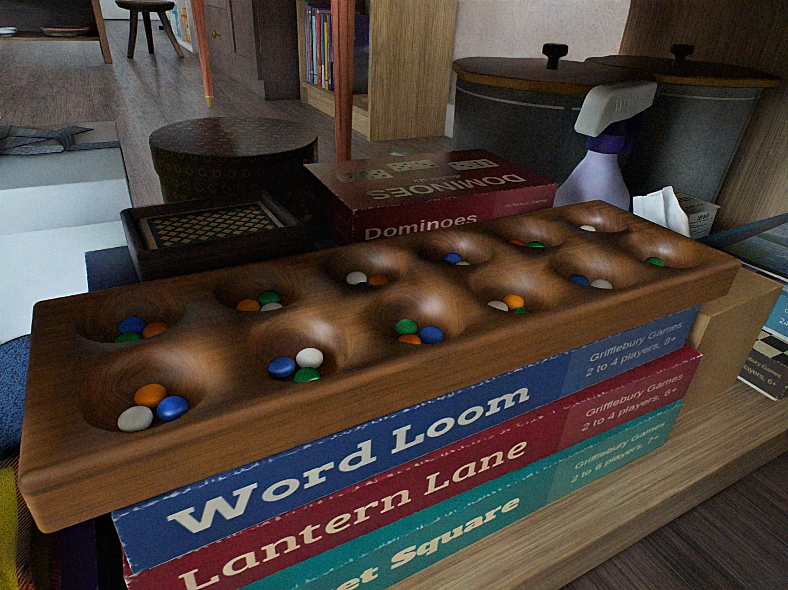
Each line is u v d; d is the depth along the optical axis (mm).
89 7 2645
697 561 412
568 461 356
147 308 285
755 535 435
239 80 2254
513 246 351
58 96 1812
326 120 1696
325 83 1740
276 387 217
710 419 472
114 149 476
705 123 664
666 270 331
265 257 350
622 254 349
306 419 220
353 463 251
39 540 274
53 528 185
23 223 392
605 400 344
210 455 204
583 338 298
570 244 359
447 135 1581
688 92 647
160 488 200
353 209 353
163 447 191
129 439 189
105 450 184
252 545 248
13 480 264
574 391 327
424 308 297
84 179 403
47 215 397
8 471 267
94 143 486
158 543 212
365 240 369
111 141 495
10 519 247
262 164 472
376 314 284
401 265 331
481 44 1380
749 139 791
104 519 317
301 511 252
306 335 268
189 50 3150
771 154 769
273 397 212
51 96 1806
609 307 296
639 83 481
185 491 206
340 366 255
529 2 1203
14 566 219
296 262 315
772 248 589
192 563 234
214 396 210
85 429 192
